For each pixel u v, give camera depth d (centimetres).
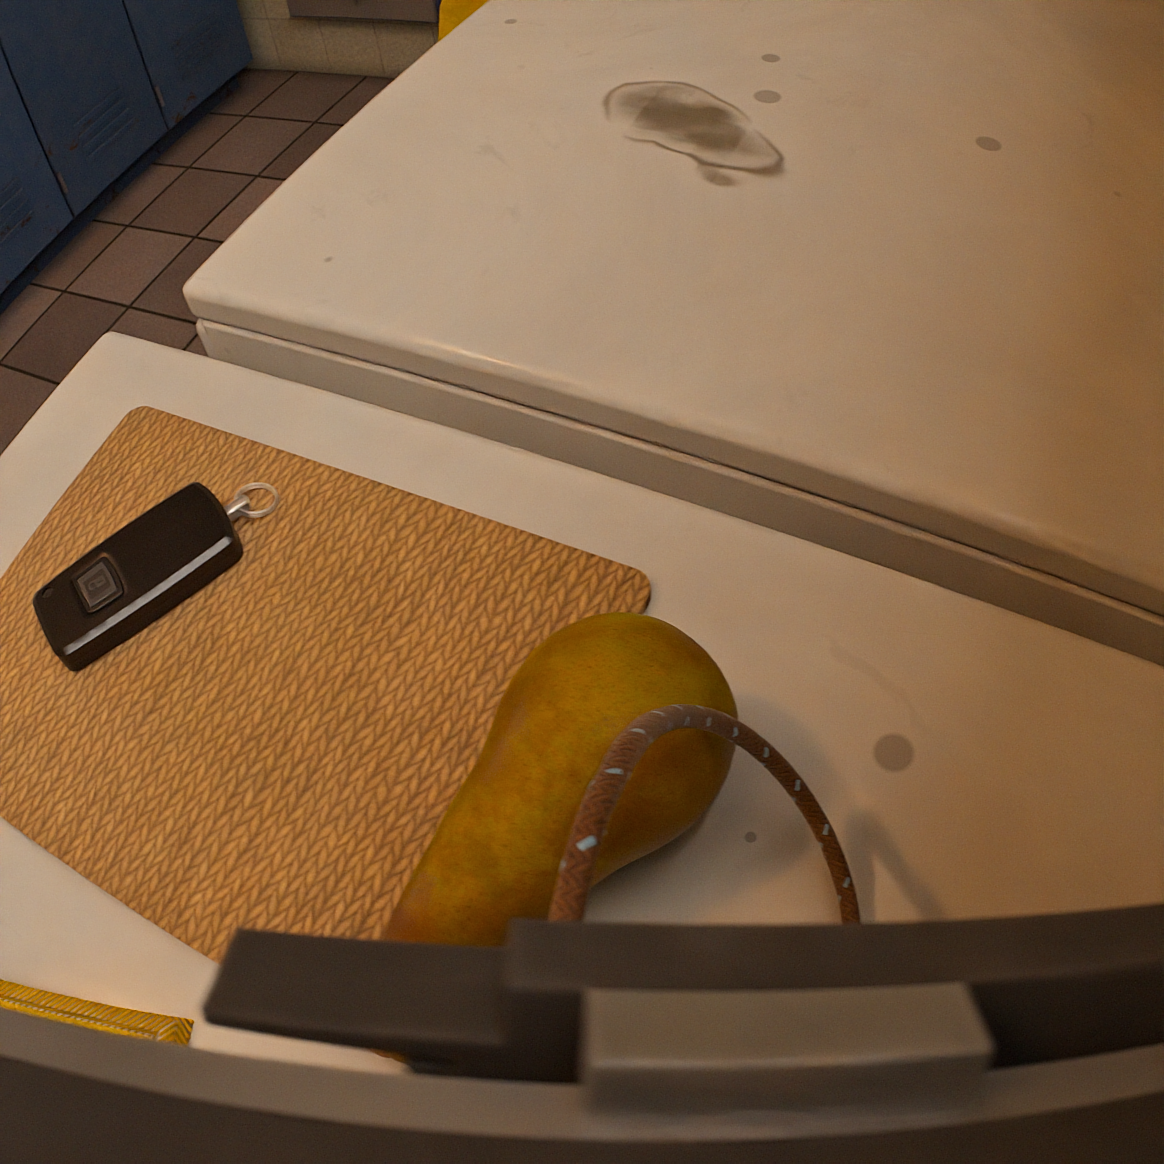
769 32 54.4
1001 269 41.7
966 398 37.8
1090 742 29.9
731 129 48.6
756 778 30.7
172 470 39.1
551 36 55.8
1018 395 37.7
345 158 50.5
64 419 42.2
